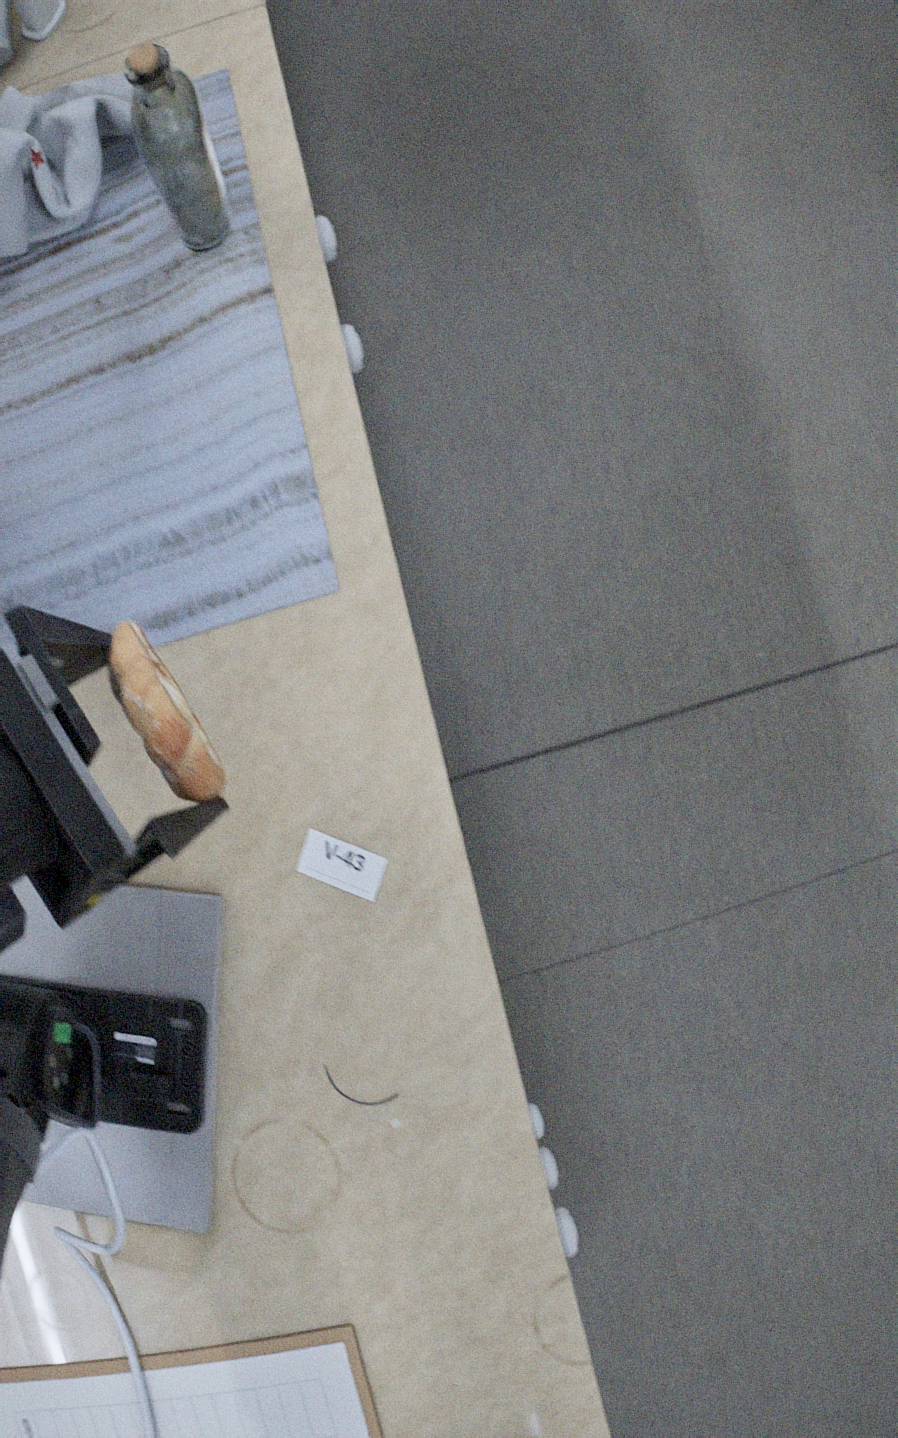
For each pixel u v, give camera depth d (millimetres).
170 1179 661
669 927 1487
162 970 674
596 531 1538
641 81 1610
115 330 722
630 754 1509
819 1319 1431
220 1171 670
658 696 1516
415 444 1549
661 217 1585
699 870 1494
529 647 1522
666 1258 1442
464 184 1590
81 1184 660
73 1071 578
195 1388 652
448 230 1582
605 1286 1439
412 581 1530
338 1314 662
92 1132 575
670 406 1556
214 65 744
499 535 1537
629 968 1482
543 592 1529
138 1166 662
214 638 702
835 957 1482
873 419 1556
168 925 677
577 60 1614
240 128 738
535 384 1558
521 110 1603
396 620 704
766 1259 1441
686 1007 1476
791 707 1515
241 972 683
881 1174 1452
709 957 1483
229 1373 653
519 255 1578
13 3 754
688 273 1576
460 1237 667
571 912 1489
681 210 1587
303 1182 670
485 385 1558
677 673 1519
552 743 1510
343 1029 680
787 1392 1420
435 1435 653
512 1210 669
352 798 693
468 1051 678
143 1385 648
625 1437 1415
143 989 673
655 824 1500
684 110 1605
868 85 1615
